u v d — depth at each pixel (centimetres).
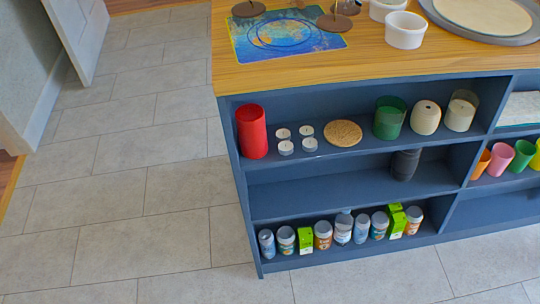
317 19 81.3
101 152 185.7
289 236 127.8
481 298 136.1
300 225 143.1
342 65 71.7
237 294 139.4
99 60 240.3
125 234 155.6
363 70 73.2
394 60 72.8
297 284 141.7
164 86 218.1
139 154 184.1
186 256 149.2
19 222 159.5
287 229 129.5
